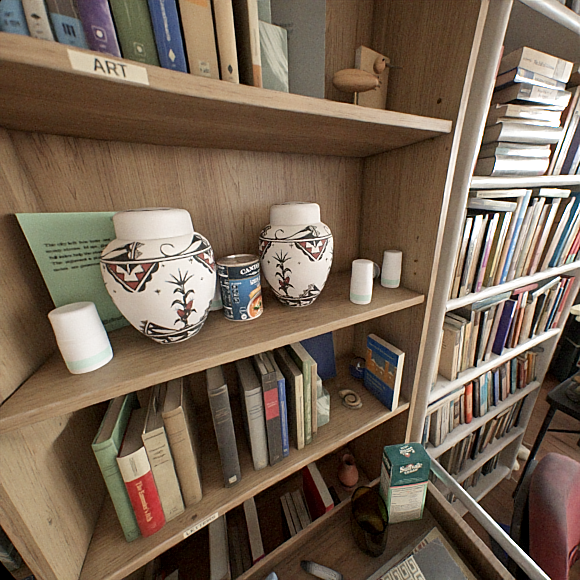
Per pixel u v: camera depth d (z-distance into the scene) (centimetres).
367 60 50.4
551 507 56.6
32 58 20.9
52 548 33.5
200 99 27.1
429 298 56.0
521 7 45.5
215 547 58.3
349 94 61.2
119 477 37.1
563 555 51.7
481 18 40.3
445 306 59.0
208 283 38.5
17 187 37.7
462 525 48.2
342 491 88.5
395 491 49.4
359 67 50.0
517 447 126.5
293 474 93.0
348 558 48.0
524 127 52.1
